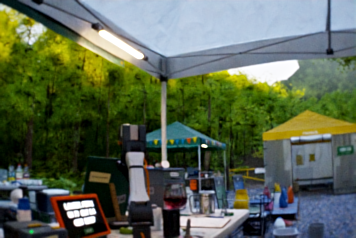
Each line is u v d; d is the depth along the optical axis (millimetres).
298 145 10735
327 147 10204
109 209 1376
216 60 2321
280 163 8081
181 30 2329
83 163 19396
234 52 2347
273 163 8167
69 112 16486
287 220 4524
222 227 1180
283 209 5011
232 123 15805
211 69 2411
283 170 8000
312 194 8183
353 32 1854
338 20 1893
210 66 2421
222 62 2380
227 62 2360
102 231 982
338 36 1976
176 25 2297
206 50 2464
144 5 1905
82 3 1531
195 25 2255
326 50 1924
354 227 3272
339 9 1797
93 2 1677
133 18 1986
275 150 8211
